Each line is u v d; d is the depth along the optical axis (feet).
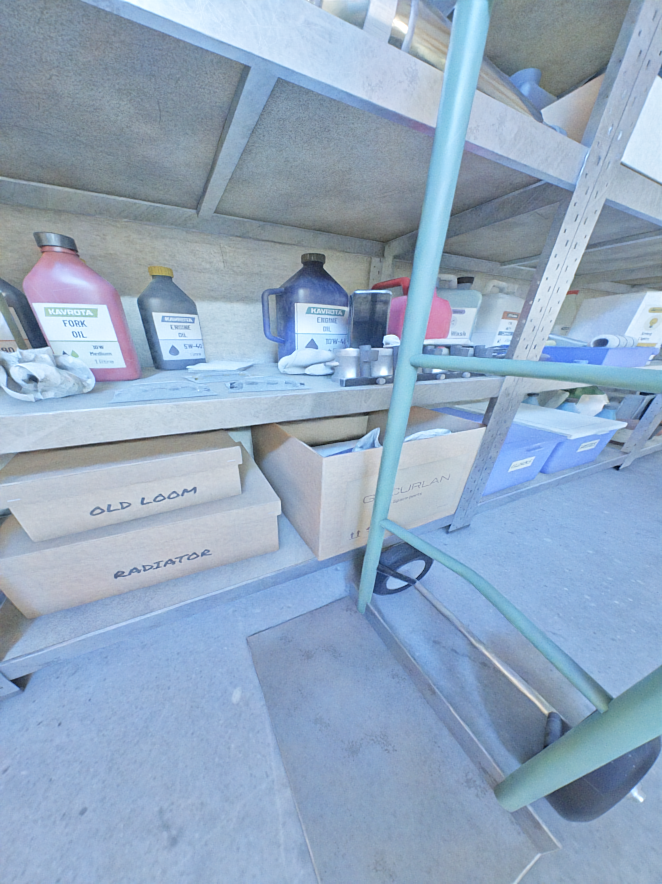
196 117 1.042
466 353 1.575
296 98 0.955
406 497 1.885
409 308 0.859
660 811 1.010
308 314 1.975
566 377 0.625
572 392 4.221
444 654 1.503
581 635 1.606
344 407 1.331
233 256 2.086
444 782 1.062
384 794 1.033
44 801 1.018
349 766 1.099
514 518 2.644
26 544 1.292
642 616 1.720
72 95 0.952
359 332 1.823
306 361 1.758
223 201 1.694
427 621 1.677
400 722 1.226
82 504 1.321
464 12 0.575
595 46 1.968
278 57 0.719
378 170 1.363
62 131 1.121
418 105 0.891
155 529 1.427
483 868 0.890
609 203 1.452
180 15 0.628
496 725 1.230
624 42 1.149
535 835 0.914
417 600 1.810
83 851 0.920
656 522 2.606
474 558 2.159
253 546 1.783
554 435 2.634
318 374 1.708
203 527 1.537
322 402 1.267
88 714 1.252
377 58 0.799
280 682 1.363
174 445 1.544
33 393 1.041
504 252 2.646
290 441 1.748
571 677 0.706
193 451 1.467
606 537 2.402
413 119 0.905
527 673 1.421
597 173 1.289
